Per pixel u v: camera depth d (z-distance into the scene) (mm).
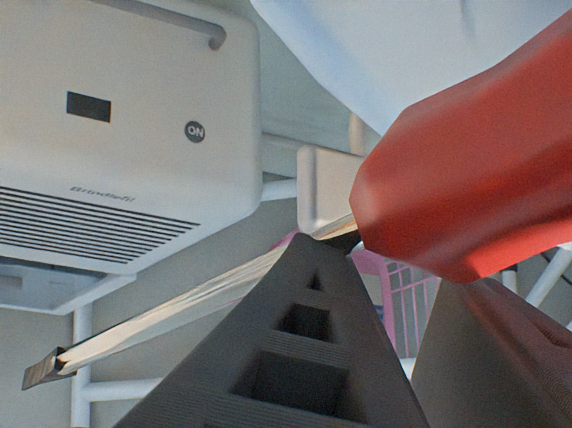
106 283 1160
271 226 1525
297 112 1385
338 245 89
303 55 452
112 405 1306
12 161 824
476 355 77
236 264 1472
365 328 65
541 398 63
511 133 67
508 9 521
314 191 509
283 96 1338
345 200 518
